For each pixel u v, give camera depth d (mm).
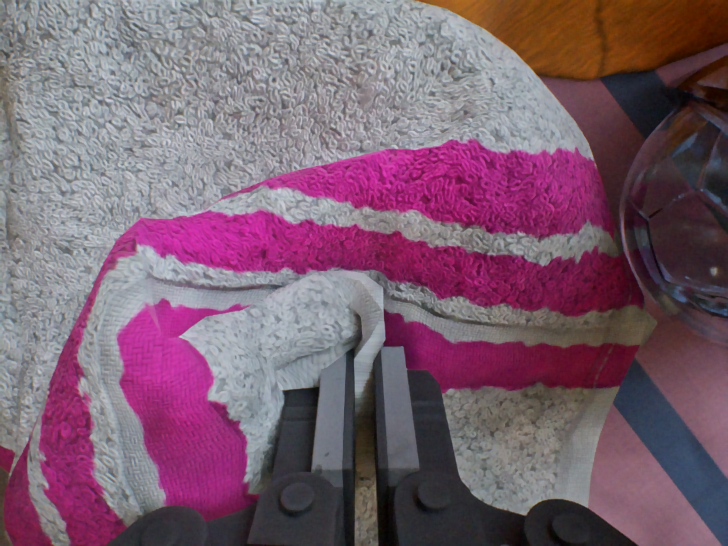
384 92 110
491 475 139
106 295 89
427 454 96
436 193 104
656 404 154
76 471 93
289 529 77
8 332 130
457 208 104
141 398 85
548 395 135
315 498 81
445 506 78
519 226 106
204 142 117
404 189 106
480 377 127
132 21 104
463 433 134
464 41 104
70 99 109
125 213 121
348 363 113
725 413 153
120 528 97
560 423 140
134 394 85
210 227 106
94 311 91
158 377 84
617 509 157
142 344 84
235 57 107
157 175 119
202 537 76
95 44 106
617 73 146
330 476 88
